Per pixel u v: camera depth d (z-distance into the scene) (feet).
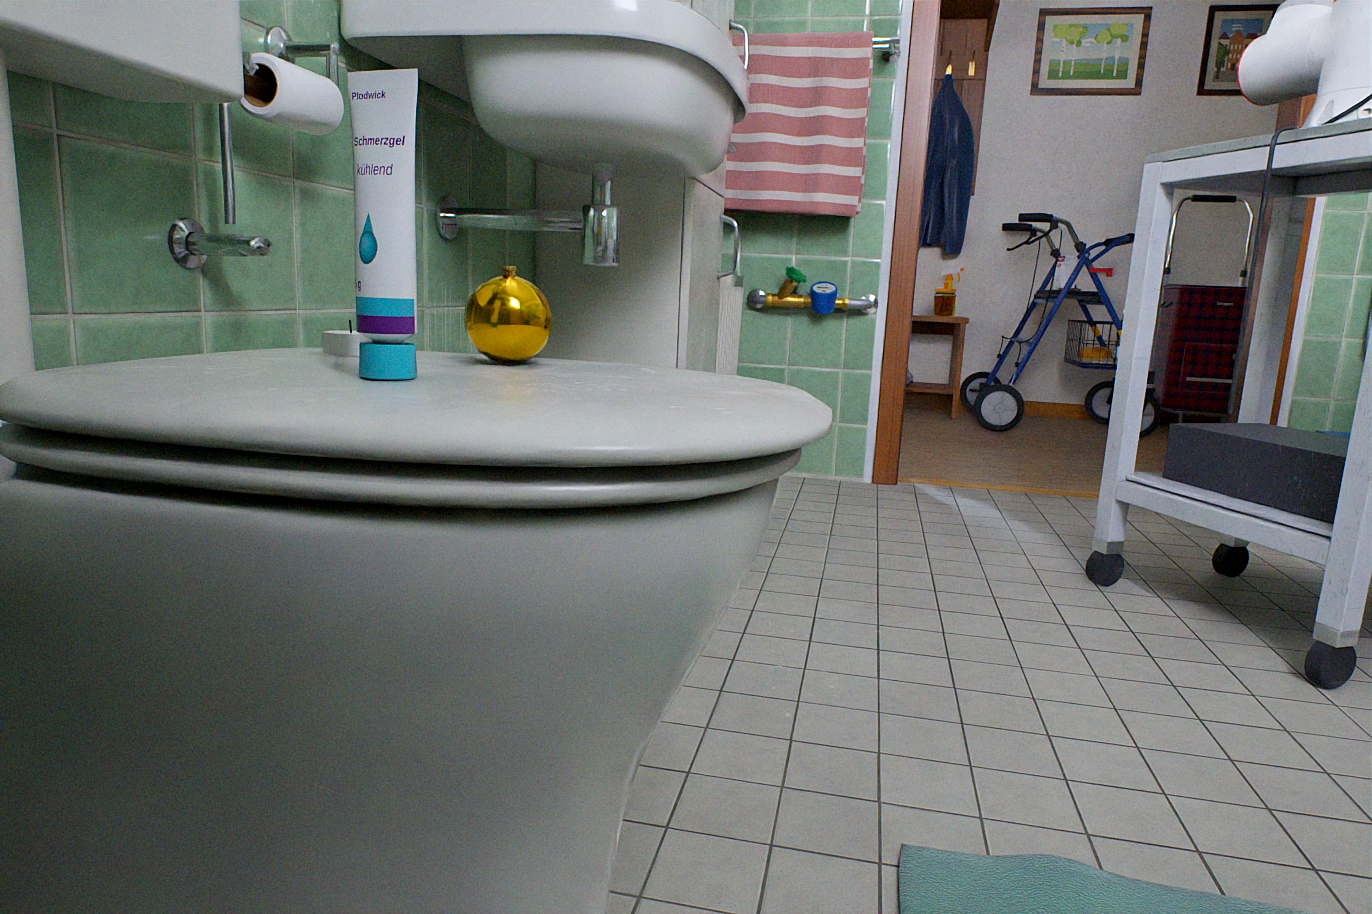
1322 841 2.867
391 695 1.409
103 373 1.531
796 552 5.812
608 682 1.496
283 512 1.297
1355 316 7.051
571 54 3.372
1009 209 13.105
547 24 3.272
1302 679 4.143
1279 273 5.288
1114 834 2.853
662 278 5.583
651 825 2.789
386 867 1.593
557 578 1.344
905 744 3.370
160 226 2.744
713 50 3.611
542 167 5.616
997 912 2.417
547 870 1.700
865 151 7.295
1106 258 12.950
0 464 1.499
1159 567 5.846
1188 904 2.482
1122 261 12.913
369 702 1.418
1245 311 4.261
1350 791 3.178
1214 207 12.544
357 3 3.413
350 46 3.624
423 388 1.490
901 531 6.457
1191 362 11.708
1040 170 12.925
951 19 12.746
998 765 3.247
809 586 5.146
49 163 2.363
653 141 3.711
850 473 8.113
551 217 4.352
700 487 1.370
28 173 2.308
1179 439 5.040
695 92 3.694
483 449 1.229
